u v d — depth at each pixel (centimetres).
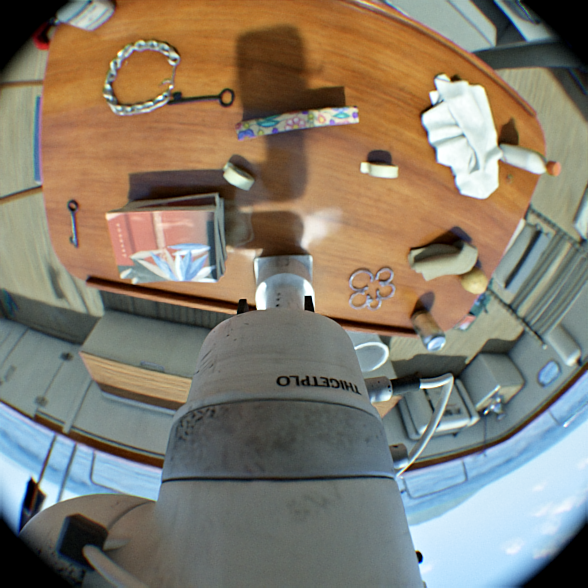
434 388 204.4
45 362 143.7
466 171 43.9
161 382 132.9
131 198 44.5
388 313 68.0
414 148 42.2
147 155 39.8
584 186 104.3
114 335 136.4
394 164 44.4
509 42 26.7
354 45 30.0
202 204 42.3
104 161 38.6
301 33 28.5
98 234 48.1
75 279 135.0
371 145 42.1
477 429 201.7
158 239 40.0
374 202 49.3
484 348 209.0
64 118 30.2
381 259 57.6
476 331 190.8
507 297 169.4
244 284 59.6
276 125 31.4
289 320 10.1
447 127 37.3
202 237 40.7
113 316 148.0
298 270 52.0
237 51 30.0
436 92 34.4
